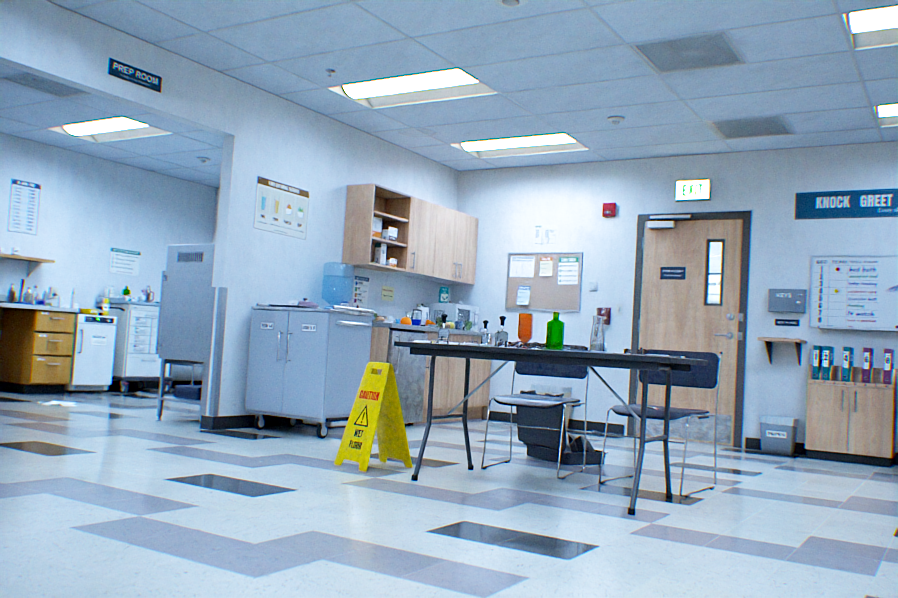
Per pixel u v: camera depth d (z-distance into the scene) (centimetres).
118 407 765.6
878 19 470.6
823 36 492.8
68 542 277.0
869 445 663.7
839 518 414.1
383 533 319.4
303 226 712.6
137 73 567.1
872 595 272.7
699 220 781.6
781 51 520.2
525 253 873.0
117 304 955.1
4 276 881.3
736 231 763.1
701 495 460.5
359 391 497.4
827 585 282.1
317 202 727.4
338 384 623.6
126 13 524.2
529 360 423.5
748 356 749.7
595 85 607.1
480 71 592.5
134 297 978.5
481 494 420.2
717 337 764.3
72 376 885.4
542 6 475.3
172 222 1065.7
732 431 750.7
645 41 517.1
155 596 226.3
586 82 602.0
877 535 375.9
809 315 724.1
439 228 835.6
